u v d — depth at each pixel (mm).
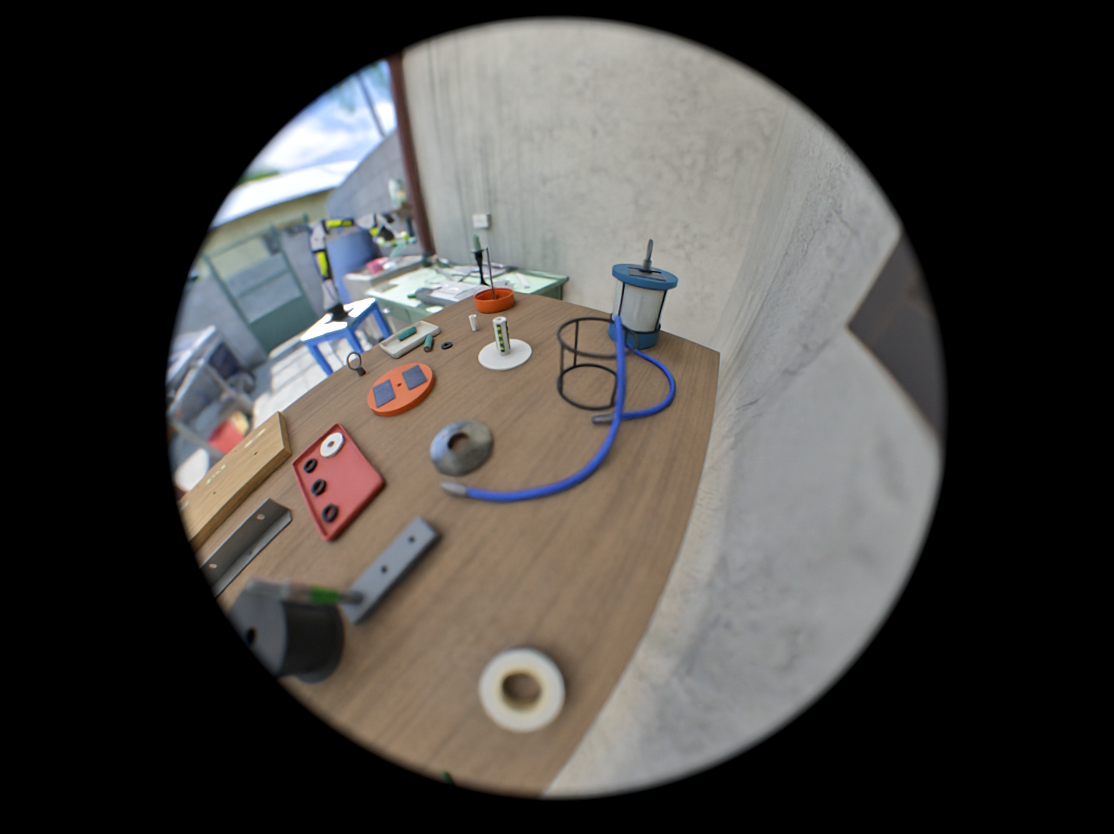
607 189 709
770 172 380
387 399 308
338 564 160
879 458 55
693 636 119
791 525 98
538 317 510
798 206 196
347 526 189
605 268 955
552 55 376
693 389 345
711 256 677
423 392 323
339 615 126
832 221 115
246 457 208
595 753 86
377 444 268
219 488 163
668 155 517
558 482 241
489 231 1133
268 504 161
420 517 197
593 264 973
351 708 75
